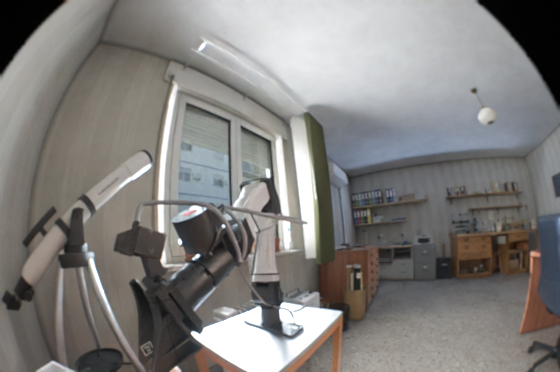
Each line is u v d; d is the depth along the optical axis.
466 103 1.013
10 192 0.184
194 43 0.810
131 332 0.788
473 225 2.443
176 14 0.480
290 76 1.334
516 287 1.087
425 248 2.897
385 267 3.493
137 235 0.137
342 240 3.473
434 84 1.001
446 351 0.893
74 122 0.503
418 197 3.366
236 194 1.533
